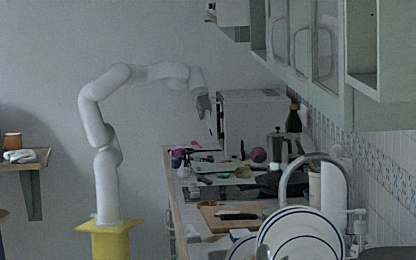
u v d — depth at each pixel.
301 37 2.704
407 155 2.957
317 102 2.471
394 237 3.159
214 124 5.356
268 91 5.142
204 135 5.372
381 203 3.310
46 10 5.261
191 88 4.614
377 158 3.336
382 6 1.807
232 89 5.308
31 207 5.429
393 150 3.120
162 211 5.480
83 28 5.273
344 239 3.219
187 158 4.801
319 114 4.361
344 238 3.218
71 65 5.321
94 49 5.296
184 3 5.217
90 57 5.306
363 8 2.087
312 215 2.910
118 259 4.661
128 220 4.731
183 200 4.154
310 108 4.576
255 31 3.798
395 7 1.806
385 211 3.260
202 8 5.218
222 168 4.637
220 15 3.817
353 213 3.196
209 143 5.352
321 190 3.556
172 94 5.330
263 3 3.772
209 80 5.303
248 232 3.531
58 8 5.255
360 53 2.109
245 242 3.431
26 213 5.521
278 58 3.102
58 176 5.464
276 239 2.933
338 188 3.502
